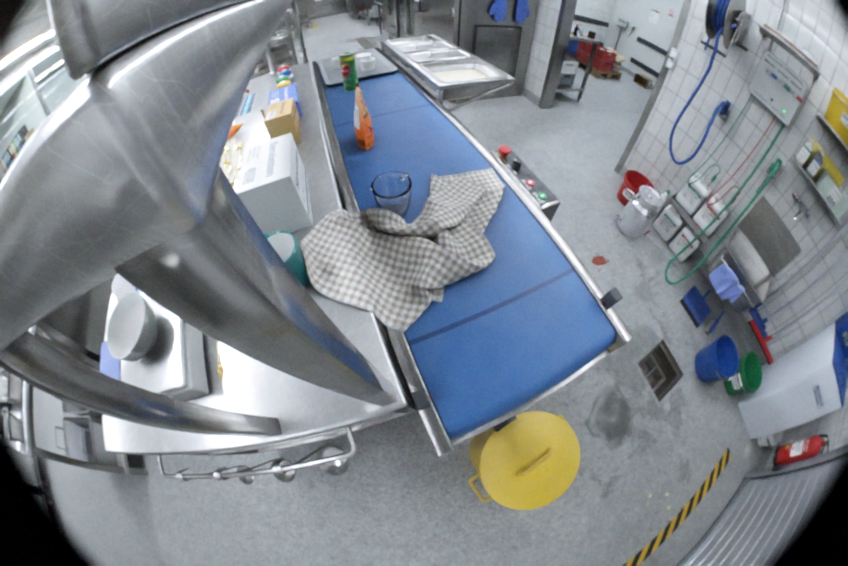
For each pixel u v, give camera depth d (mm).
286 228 560
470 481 662
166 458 756
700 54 974
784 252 766
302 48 1251
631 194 1777
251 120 922
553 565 585
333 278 510
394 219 599
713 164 1149
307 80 1137
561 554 620
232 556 504
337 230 576
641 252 1627
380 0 4003
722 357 1027
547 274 563
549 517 763
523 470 613
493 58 2458
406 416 1096
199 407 192
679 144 1449
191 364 338
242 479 506
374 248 582
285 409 362
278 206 508
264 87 1146
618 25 3925
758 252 980
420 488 893
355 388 194
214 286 54
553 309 515
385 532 751
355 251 552
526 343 476
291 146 534
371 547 696
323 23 6801
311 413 363
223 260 52
